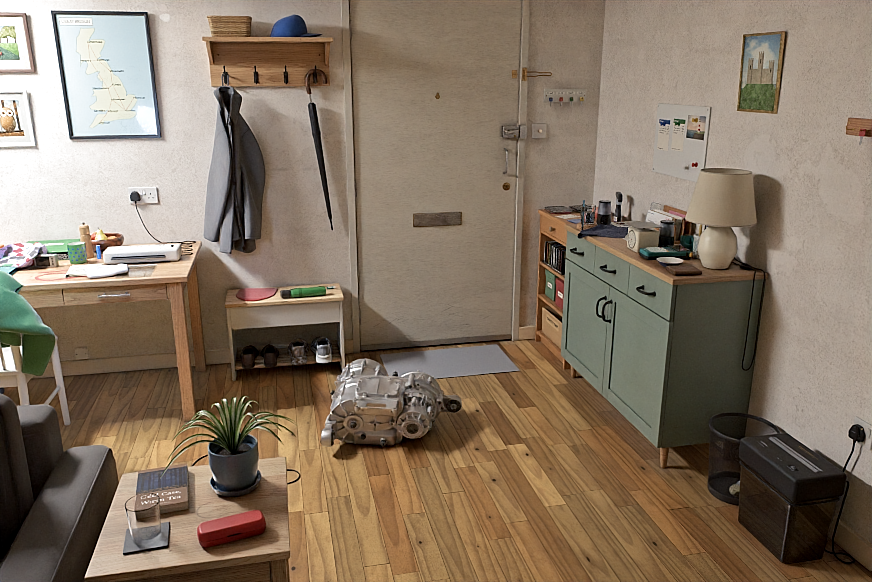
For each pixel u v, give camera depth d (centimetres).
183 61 375.6
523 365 420.8
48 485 188.4
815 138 259.7
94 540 183.1
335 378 403.2
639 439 335.2
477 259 440.4
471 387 391.3
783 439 264.0
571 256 379.1
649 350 305.5
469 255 438.6
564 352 397.0
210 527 172.0
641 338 311.8
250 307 390.4
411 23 394.2
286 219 409.5
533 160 430.4
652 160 372.7
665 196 362.4
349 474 306.3
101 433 341.8
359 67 394.8
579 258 369.2
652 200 375.2
